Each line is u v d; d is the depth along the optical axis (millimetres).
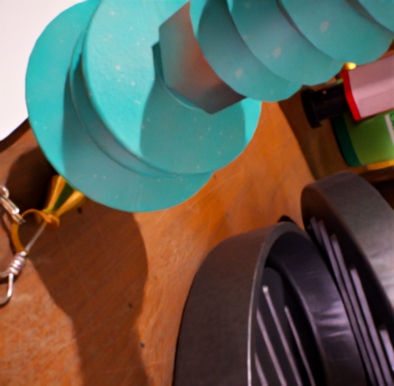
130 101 59
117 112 59
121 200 72
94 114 63
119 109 59
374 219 156
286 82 52
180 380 110
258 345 154
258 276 122
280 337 173
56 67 67
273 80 50
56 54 68
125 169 70
